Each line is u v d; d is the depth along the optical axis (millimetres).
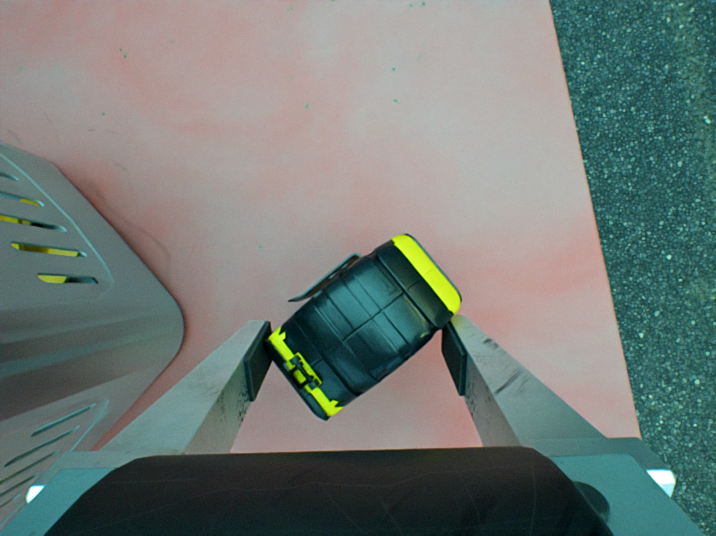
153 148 227
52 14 237
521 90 199
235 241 219
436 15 205
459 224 202
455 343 135
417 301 134
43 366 125
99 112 232
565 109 195
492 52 201
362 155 210
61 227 182
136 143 228
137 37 229
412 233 206
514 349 198
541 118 197
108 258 191
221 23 222
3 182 172
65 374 135
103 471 60
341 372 134
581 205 194
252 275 218
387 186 208
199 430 93
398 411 206
